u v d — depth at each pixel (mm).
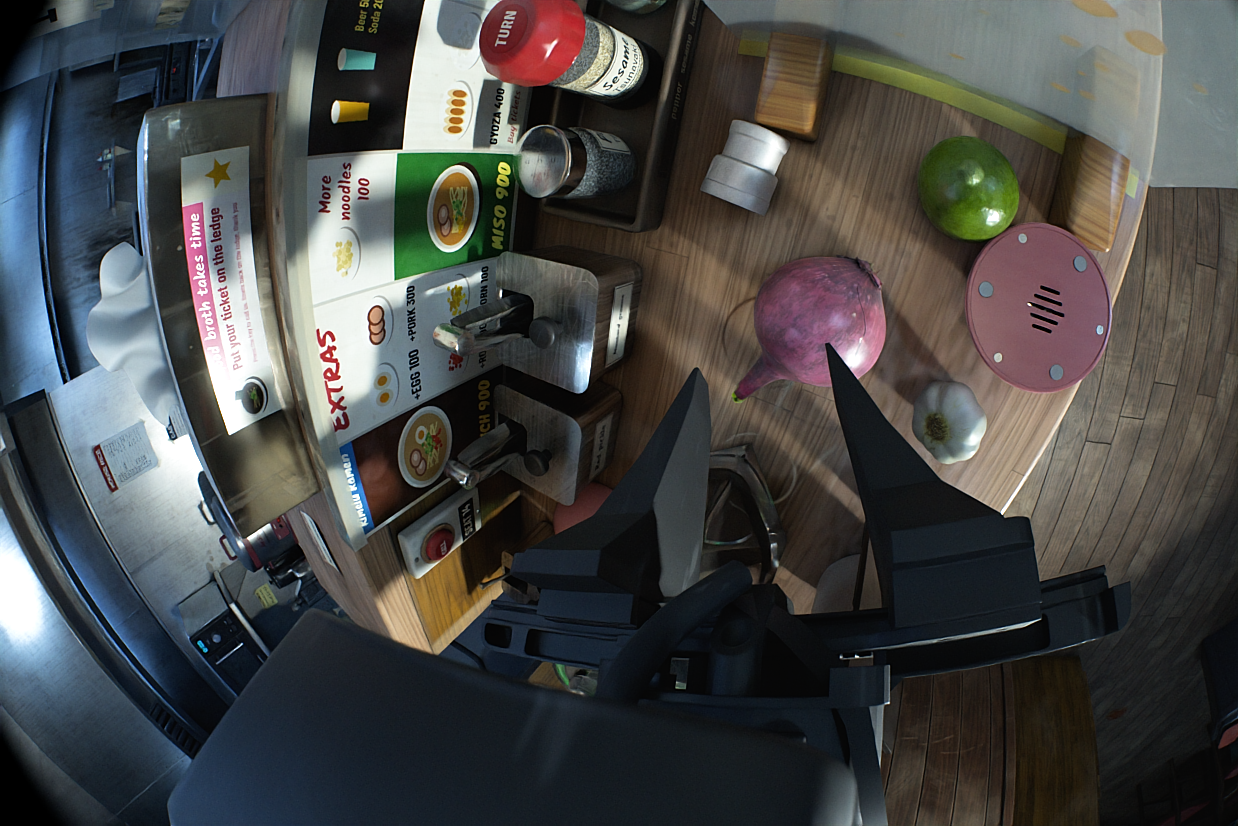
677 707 71
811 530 324
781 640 80
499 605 128
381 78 156
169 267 118
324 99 136
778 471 318
